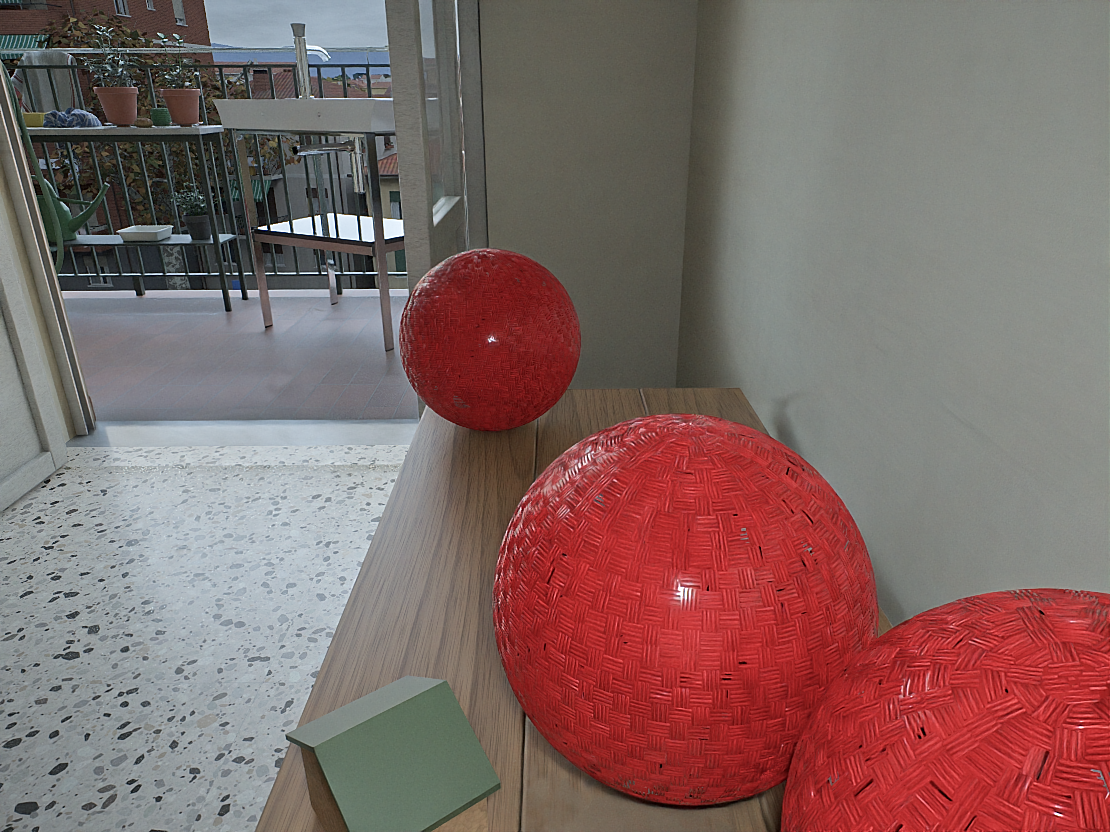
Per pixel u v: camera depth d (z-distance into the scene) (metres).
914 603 0.648
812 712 0.323
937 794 0.238
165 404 2.379
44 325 2.035
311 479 1.910
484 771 0.396
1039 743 0.229
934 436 0.612
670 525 0.357
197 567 1.556
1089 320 0.434
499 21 1.589
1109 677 0.237
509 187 1.719
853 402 0.776
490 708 0.515
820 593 0.357
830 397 0.841
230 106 2.806
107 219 3.541
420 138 1.174
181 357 2.805
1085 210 0.436
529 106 1.653
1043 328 0.475
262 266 3.084
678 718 0.346
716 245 1.421
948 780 0.237
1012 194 0.506
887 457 0.698
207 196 3.203
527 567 0.389
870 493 0.736
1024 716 0.237
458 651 0.568
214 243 3.279
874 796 0.253
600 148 1.688
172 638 1.353
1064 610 0.270
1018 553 0.502
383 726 0.393
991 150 0.529
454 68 1.584
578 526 0.376
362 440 2.125
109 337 3.041
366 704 0.428
